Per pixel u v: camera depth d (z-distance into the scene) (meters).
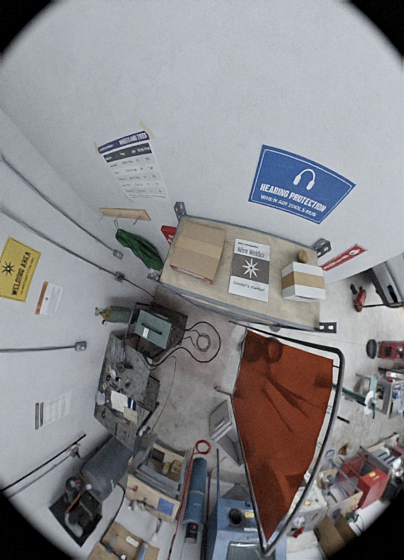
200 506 0.583
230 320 2.013
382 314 1.407
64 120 0.212
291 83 0.115
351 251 0.376
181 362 1.887
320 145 0.183
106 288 1.177
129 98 0.201
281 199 0.372
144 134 0.300
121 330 1.510
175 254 0.477
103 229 1.008
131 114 0.243
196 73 0.151
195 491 0.765
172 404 1.673
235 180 0.383
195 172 0.401
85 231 0.807
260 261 0.488
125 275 1.456
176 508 0.515
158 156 0.371
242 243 0.522
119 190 0.577
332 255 0.468
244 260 0.497
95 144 0.328
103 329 1.185
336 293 1.844
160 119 0.257
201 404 1.640
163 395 1.732
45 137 0.244
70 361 0.756
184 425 1.540
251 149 0.277
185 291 0.492
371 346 1.306
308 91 0.110
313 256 0.470
